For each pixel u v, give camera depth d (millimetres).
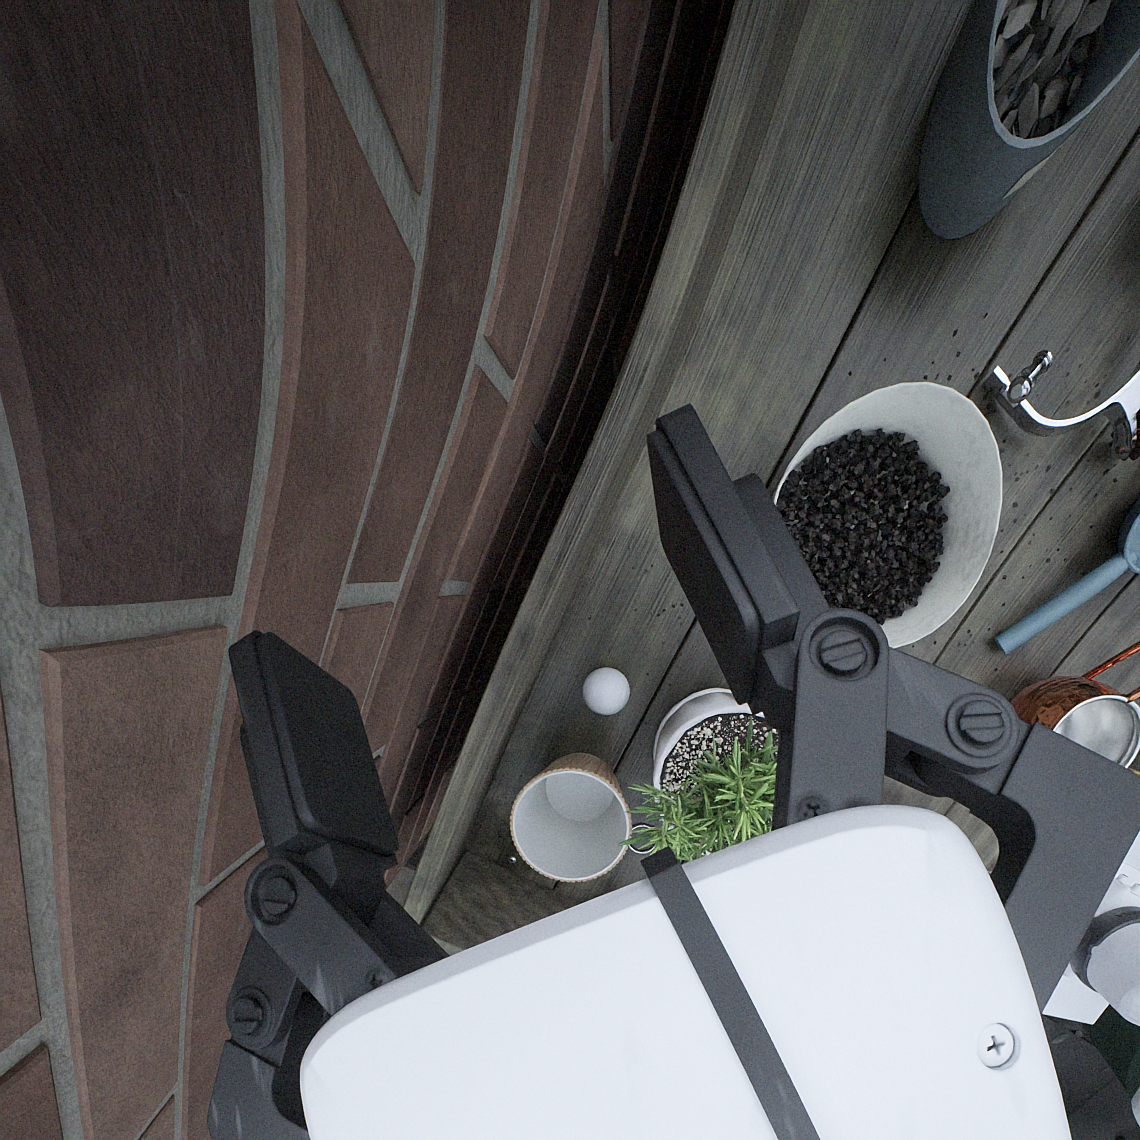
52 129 86
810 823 73
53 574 102
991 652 502
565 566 361
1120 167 362
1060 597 450
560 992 74
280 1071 103
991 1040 65
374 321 157
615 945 74
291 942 91
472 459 280
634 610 517
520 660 396
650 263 457
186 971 246
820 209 369
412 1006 80
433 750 582
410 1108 78
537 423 357
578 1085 72
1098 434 416
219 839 220
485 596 471
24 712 111
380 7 131
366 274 147
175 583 132
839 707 75
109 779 141
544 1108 73
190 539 130
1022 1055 63
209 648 157
